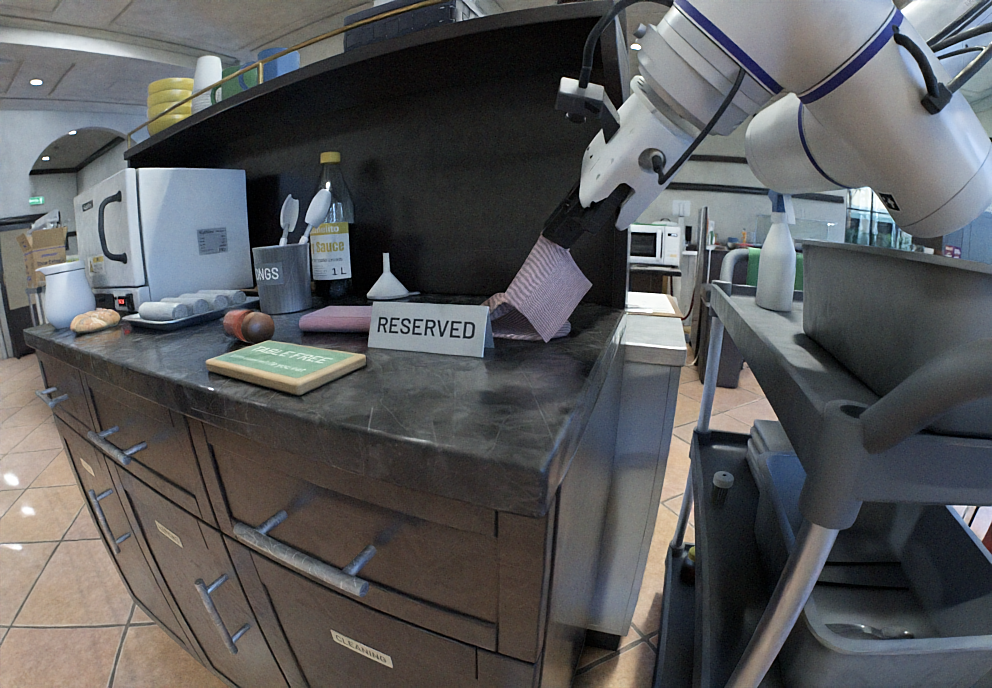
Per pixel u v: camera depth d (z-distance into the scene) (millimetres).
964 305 185
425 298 695
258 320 415
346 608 349
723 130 261
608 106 300
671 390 681
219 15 2892
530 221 648
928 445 173
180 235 674
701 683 348
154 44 2991
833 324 396
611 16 258
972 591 288
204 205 712
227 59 3839
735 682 277
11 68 2303
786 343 467
